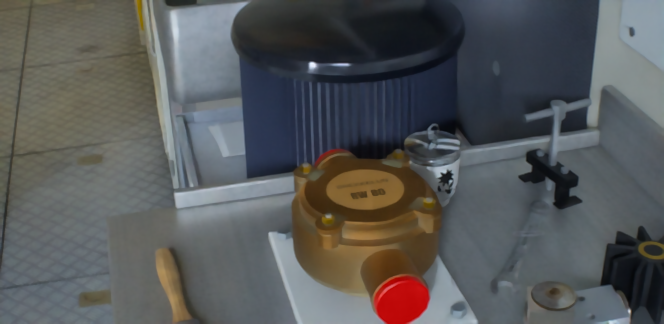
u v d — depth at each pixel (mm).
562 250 967
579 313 831
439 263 934
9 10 4135
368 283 813
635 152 1071
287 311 894
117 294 923
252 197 1073
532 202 1033
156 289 929
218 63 1787
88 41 3767
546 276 929
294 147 1313
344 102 1257
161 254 963
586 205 1041
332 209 846
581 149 1152
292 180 1075
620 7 1083
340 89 1246
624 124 1088
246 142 1414
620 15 1086
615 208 1033
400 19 1314
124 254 983
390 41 1253
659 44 990
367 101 1257
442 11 1350
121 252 987
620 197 1053
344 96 1253
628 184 1077
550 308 748
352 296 892
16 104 3272
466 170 1116
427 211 839
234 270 954
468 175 1106
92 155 2925
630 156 1084
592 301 843
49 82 3427
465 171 1114
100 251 2466
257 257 973
